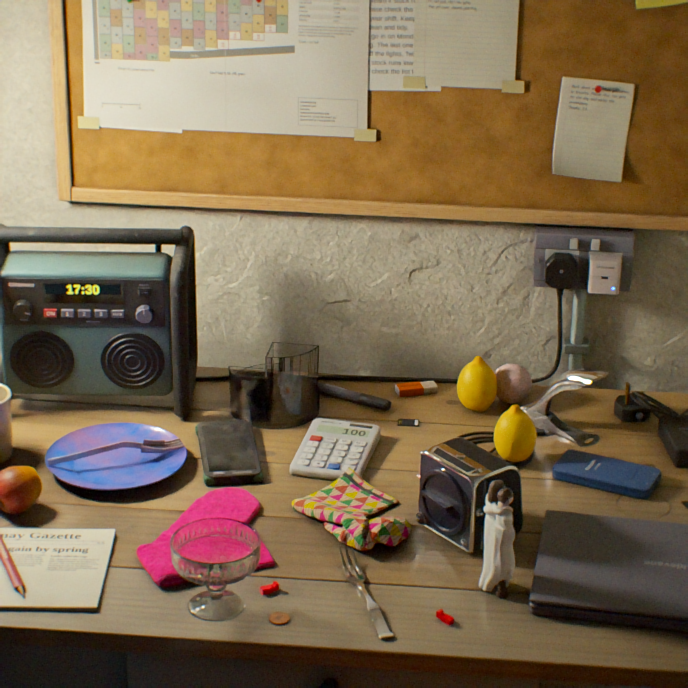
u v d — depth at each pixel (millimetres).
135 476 2590
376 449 2684
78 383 2754
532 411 2753
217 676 2307
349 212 2830
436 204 2817
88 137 2828
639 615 2274
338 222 2863
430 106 2758
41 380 2749
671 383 2920
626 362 2913
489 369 2773
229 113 2789
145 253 2735
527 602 2323
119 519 2492
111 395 2828
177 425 2742
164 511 2513
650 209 2791
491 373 2772
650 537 2427
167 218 2886
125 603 2307
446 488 2416
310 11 2714
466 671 2221
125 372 2742
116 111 2804
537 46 2706
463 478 2388
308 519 2504
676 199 2781
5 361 2737
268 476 2606
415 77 2739
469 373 2766
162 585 2337
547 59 2713
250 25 2731
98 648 2257
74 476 2578
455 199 2814
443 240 2859
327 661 2234
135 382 2751
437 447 2443
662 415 2730
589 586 2317
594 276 2782
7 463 2628
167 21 2740
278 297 2923
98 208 2890
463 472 2388
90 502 2532
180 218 2884
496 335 2915
